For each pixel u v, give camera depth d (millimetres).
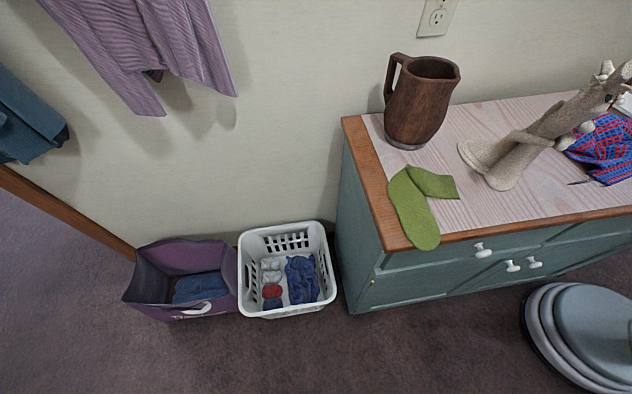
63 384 1044
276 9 494
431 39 591
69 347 1114
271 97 645
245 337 1129
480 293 1230
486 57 653
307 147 808
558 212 521
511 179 533
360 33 555
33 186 746
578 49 682
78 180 766
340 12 516
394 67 570
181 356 1090
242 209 1029
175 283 1262
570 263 994
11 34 467
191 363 1076
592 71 751
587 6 594
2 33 463
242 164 822
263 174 878
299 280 1210
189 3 409
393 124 570
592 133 581
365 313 1183
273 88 626
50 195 791
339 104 696
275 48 551
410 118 536
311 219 1187
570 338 969
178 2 396
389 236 495
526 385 1033
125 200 871
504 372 1056
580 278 1271
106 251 1357
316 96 664
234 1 474
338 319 1169
